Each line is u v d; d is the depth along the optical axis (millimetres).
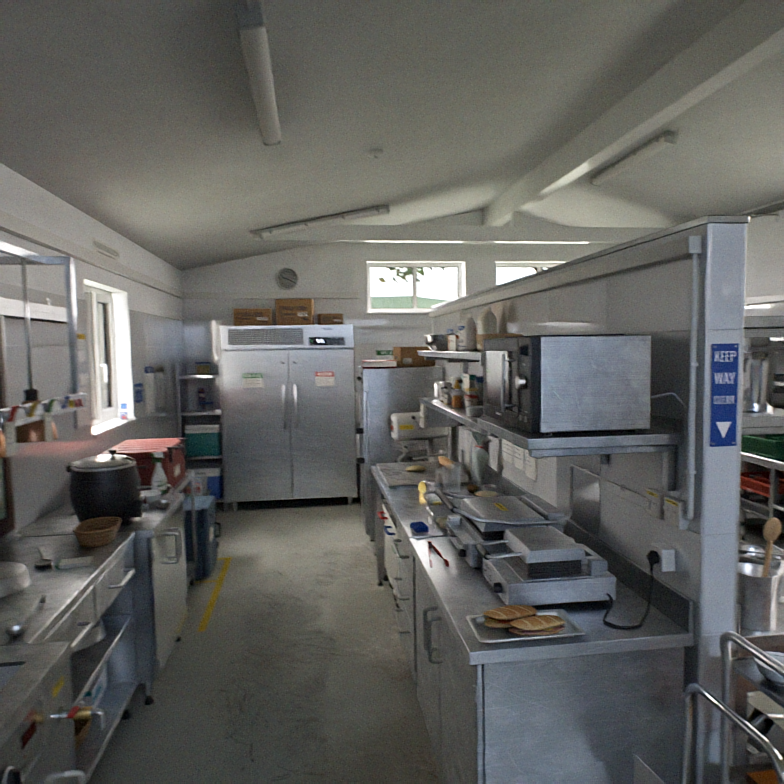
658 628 1917
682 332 1908
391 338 7603
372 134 3812
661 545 2004
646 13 2928
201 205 4570
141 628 3076
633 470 2220
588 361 1864
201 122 3046
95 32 2092
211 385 7353
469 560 2447
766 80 3742
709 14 3108
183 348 7223
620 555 2290
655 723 1896
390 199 5836
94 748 2540
